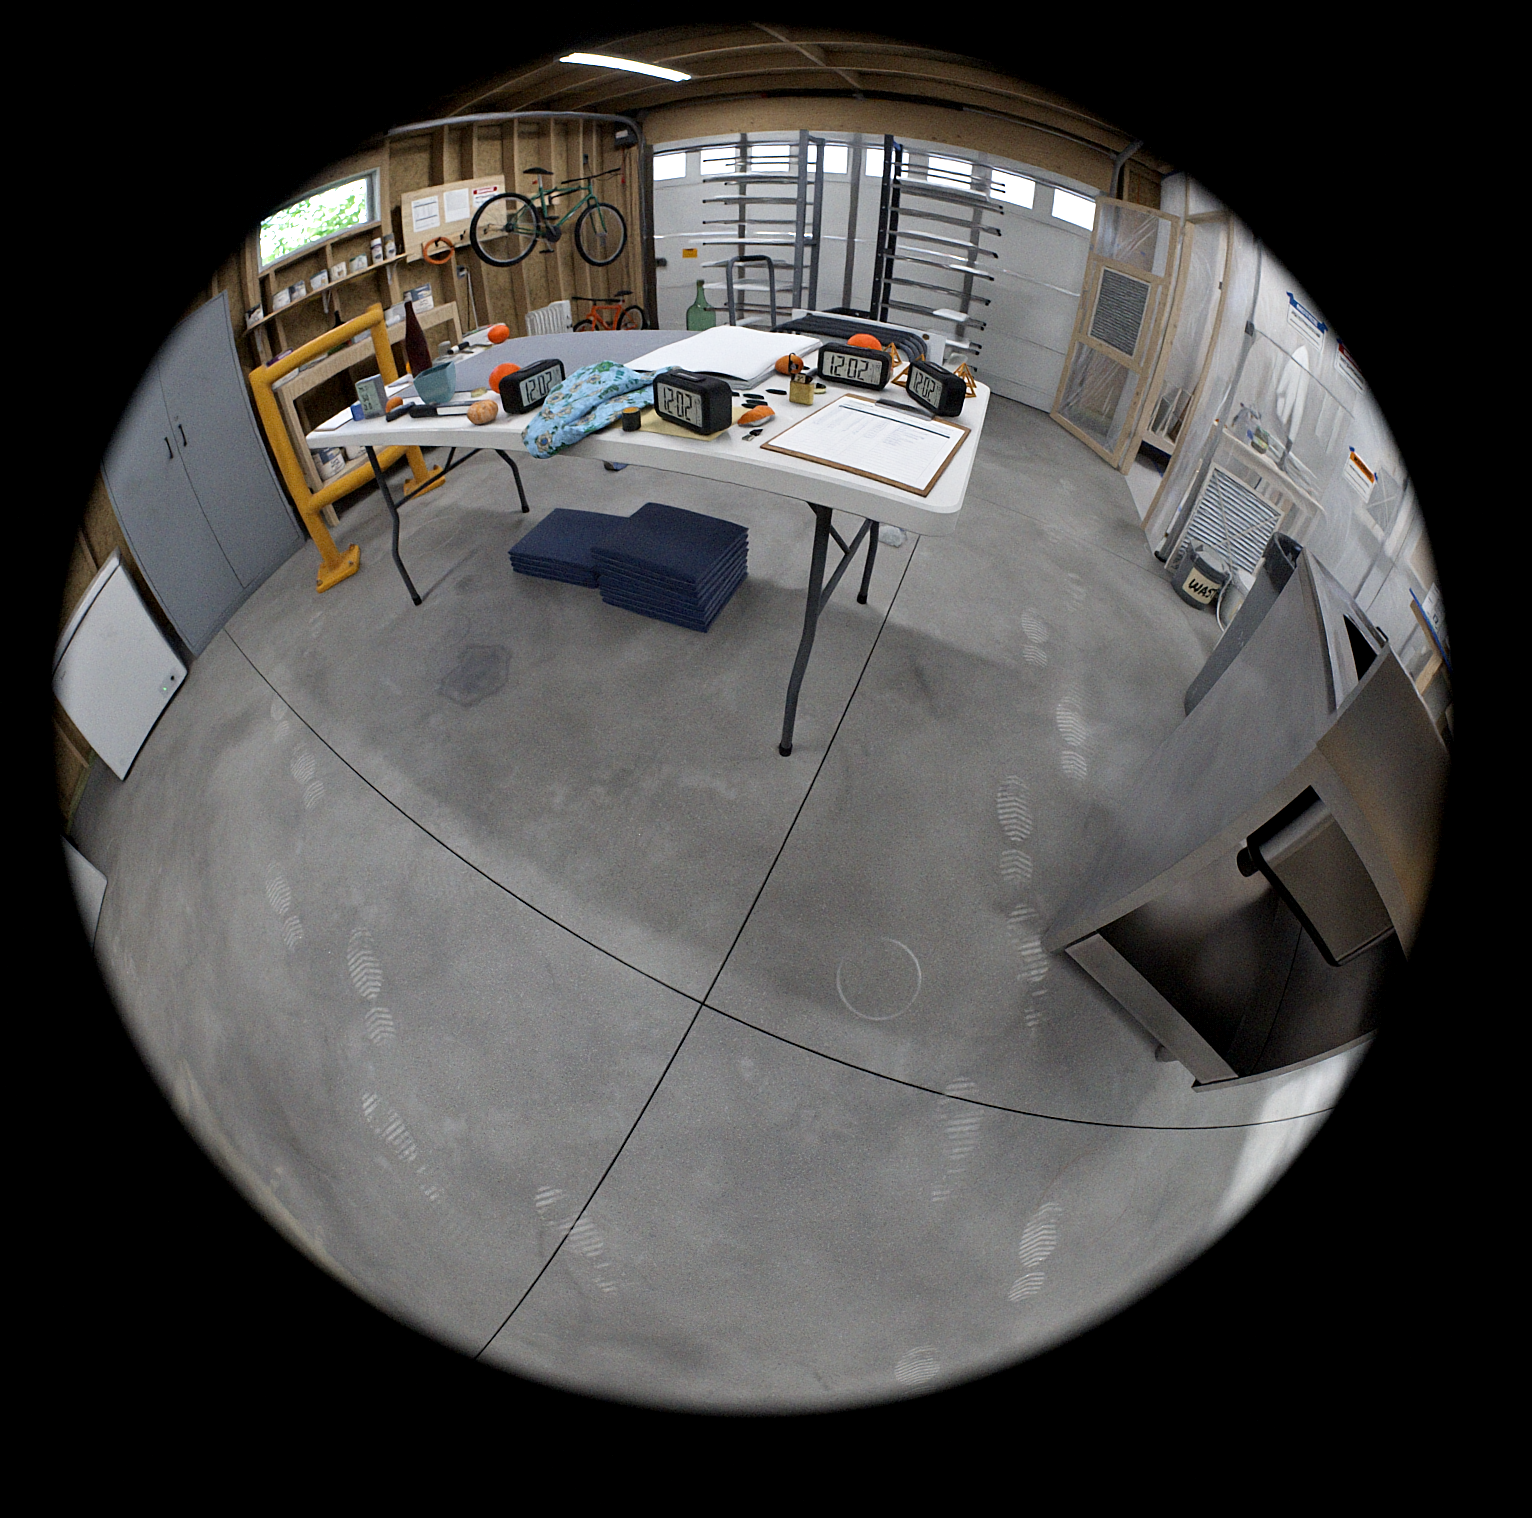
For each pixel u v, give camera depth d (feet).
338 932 2.902
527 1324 1.197
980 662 4.651
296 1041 2.264
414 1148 2.022
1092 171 4.088
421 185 4.466
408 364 3.672
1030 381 9.676
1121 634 5.038
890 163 4.303
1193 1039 1.753
